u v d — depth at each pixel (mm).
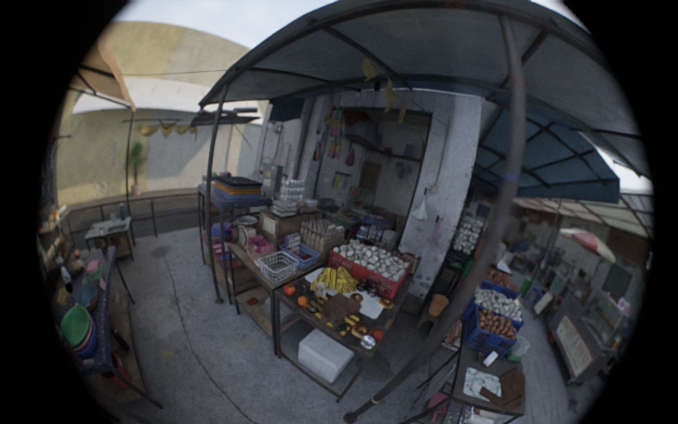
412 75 1214
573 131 615
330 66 1091
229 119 3179
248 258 1245
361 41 680
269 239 1440
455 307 401
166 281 1467
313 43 673
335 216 2941
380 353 1511
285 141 3112
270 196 3546
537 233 5395
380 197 4506
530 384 677
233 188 1405
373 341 735
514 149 271
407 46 639
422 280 2140
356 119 3529
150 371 447
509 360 646
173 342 865
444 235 1931
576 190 1215
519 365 567
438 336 430
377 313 1004
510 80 227
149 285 1235
